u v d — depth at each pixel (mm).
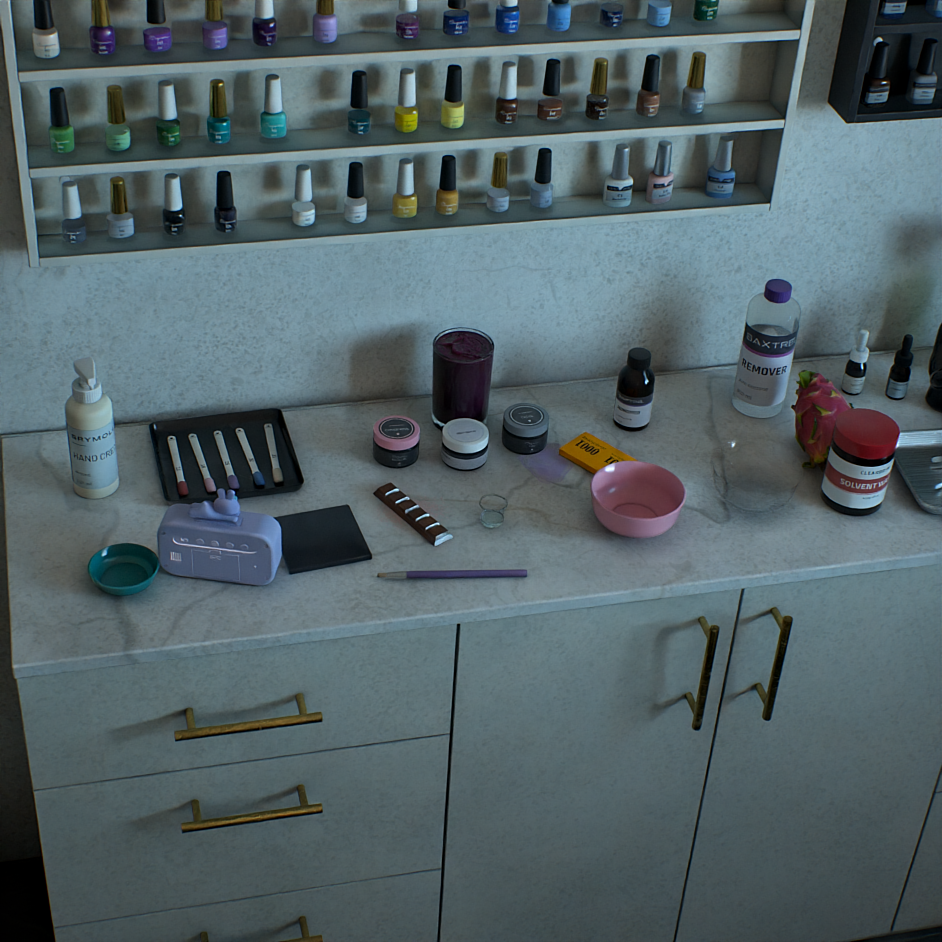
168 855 2146
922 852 2508
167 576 2004
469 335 2221
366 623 1959
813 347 2429
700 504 2156
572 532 2101
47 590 1976
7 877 2693
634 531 2062
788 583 2104
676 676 2159
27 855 2688
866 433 2103
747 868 2435
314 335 2228
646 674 2145
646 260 2275
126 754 2025
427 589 2007
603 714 2171
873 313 2416
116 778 2050
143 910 2198
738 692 2204
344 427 2248
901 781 2394
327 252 2158
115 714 1982
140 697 1975
